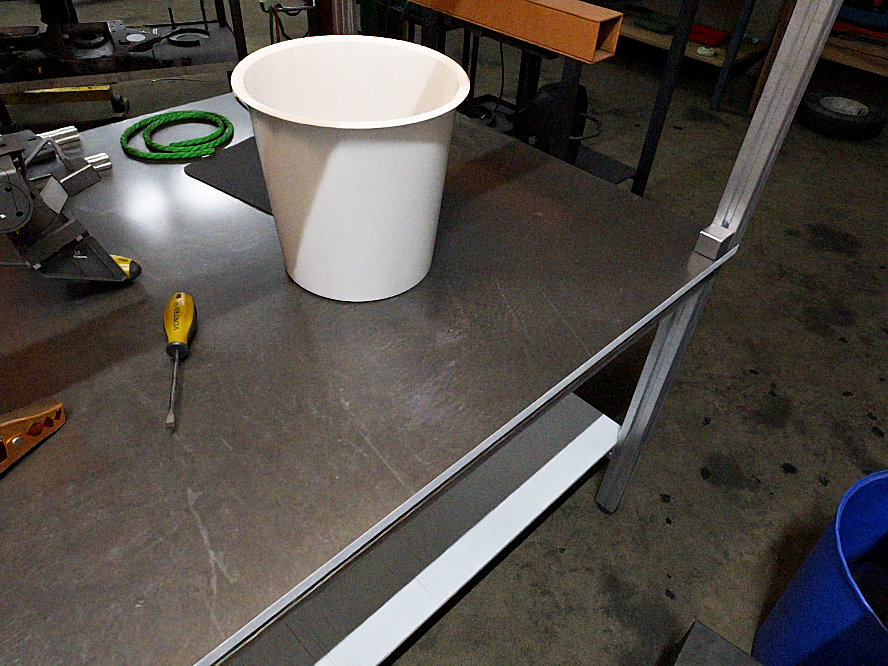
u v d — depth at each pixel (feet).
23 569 1.832
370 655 3.292
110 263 2.681
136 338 2.565
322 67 2.815
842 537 3.839
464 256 3.098
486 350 2.607
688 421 5.617
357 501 2.050
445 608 4.275
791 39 2.611
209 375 2.432
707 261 3.162
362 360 2.531
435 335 2.661
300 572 1.863
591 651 4.109
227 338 2.590
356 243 2.554
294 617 3.419
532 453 4.311
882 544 3.883
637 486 5.079
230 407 2.319
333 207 2.428
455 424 2.308
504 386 2.460
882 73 9.305
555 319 2.775
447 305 2.812
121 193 3.387
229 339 2.586
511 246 3.182
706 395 5.864
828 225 8.238
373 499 2.058
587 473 5.151
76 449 2.150
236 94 2.291
